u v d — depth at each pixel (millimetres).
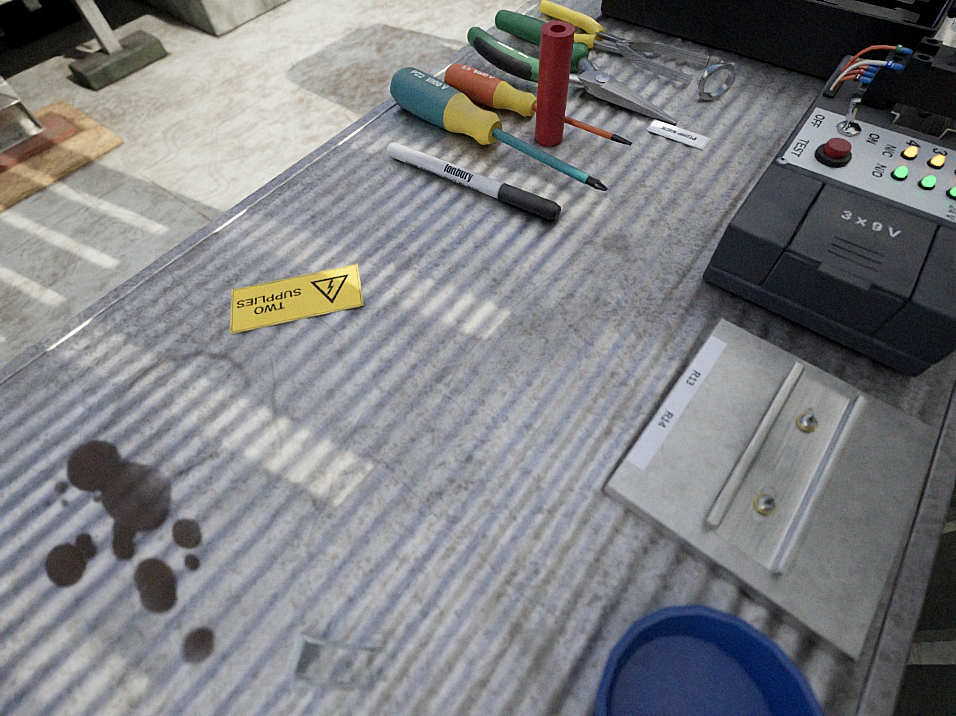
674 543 223
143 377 280
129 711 197
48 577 224
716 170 360
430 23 1532
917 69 286
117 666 206
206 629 211
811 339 278
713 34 440
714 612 186
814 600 198
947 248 248
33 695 200
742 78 423
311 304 304
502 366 277
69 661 206
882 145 292
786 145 296
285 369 281
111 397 275
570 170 342
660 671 195
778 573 204
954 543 403
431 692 197
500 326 292
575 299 299
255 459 253
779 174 282
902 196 268
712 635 194
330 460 250
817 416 239
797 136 299
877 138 296
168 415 268
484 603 212
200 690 199
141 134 1270
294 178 372
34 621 215
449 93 375
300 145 1220
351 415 263
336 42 1490
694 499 221
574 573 218
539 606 212
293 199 358
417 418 261
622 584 215
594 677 197
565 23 323
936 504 228
